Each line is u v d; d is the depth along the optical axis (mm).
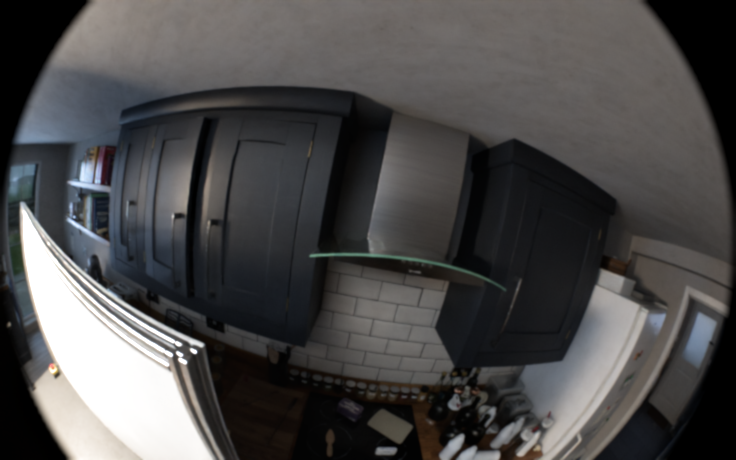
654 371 492
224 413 722
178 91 559
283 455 620
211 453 176
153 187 663
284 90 608
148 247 709
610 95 197
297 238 709
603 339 620
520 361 804
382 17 270
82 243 1052
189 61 375
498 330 770
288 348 1062
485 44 271
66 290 156
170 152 640
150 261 718
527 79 317
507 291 742
